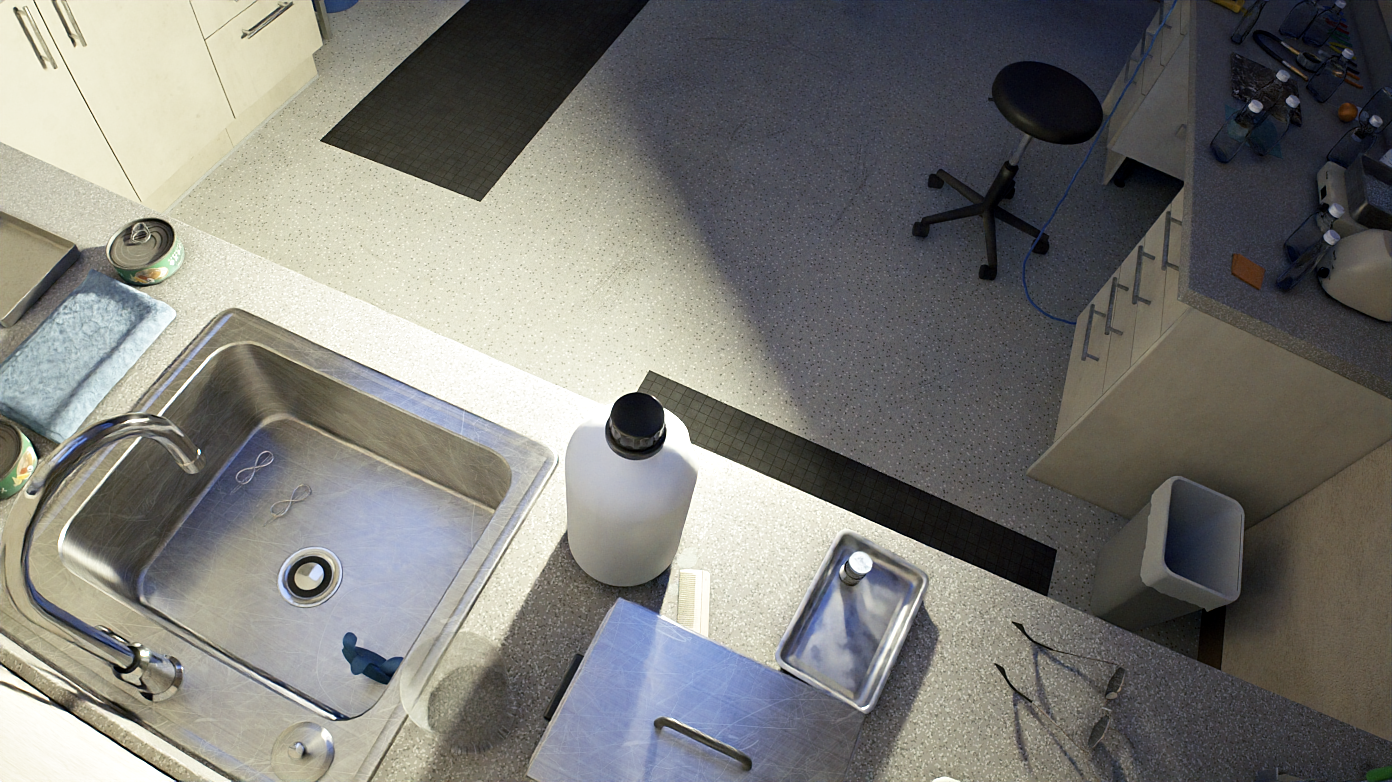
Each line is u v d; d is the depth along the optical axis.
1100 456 2.029
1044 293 2.587
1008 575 2.038
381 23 2.889
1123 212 2.857
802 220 2.617
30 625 0.849
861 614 0.990
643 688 0.748
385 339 1.115
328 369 1.076
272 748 0.823
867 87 3.033
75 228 1.147
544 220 2.476
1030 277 2.617
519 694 0.896
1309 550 1.733
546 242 2.431
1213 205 1.690
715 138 2.770
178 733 0.818
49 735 0.555
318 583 1.092
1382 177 1.723
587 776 0.702
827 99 2.962
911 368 2.357
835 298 2.461
